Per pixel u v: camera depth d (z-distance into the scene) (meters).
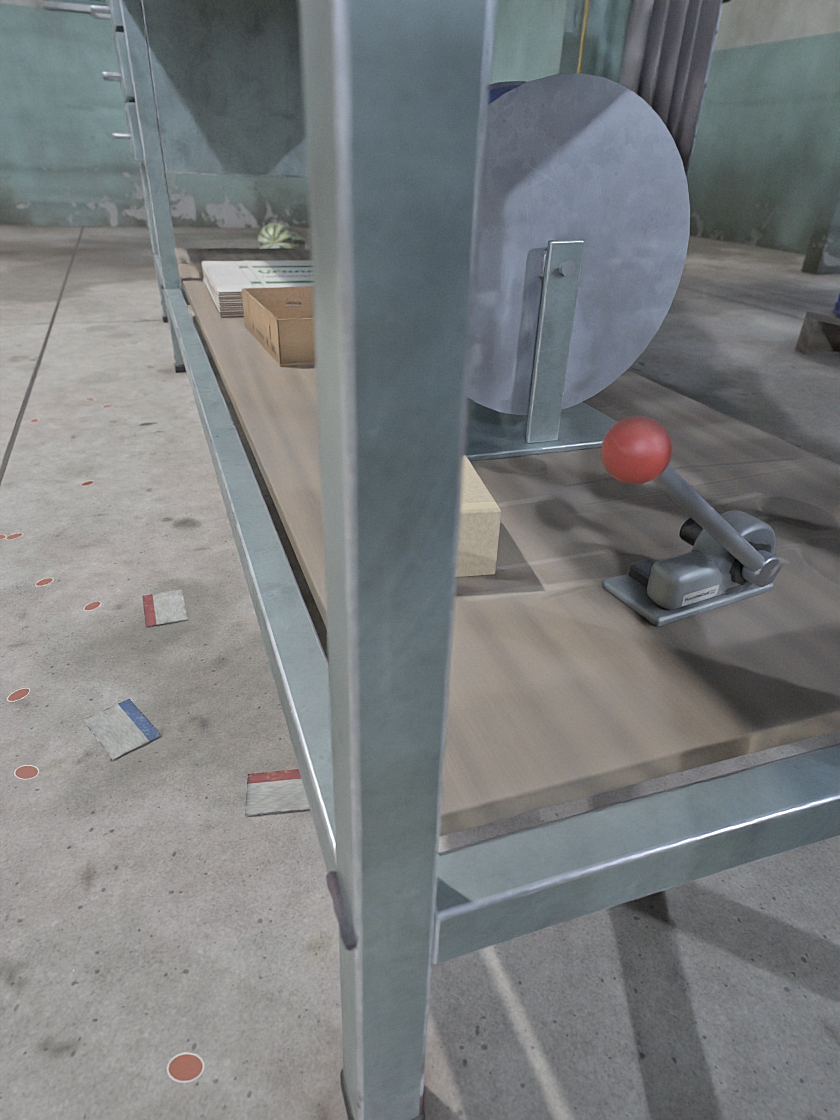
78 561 1.035
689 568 0.536
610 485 0.773
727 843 0.414
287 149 1.716
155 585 0.986
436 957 0.371
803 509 0.733
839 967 0.554
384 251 0.193
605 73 2.863
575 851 0.391
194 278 1.807
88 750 0.720
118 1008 0.512
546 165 0.726
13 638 0.875
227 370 1.112
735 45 4.620
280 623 0.566
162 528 1.129
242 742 0.734
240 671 0.832
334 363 0.215
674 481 0.446
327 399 0.231
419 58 0.175
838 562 0.640
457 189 0.192
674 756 0.432
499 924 0.376
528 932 0.389
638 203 0.777
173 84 1.590
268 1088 0.472
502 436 0.872
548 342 0.798
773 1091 0.481
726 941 0.567
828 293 3.174
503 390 0.830
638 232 0.793
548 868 0.381
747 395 1.836
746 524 0.543
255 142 1.689
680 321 2.609
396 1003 0.375
